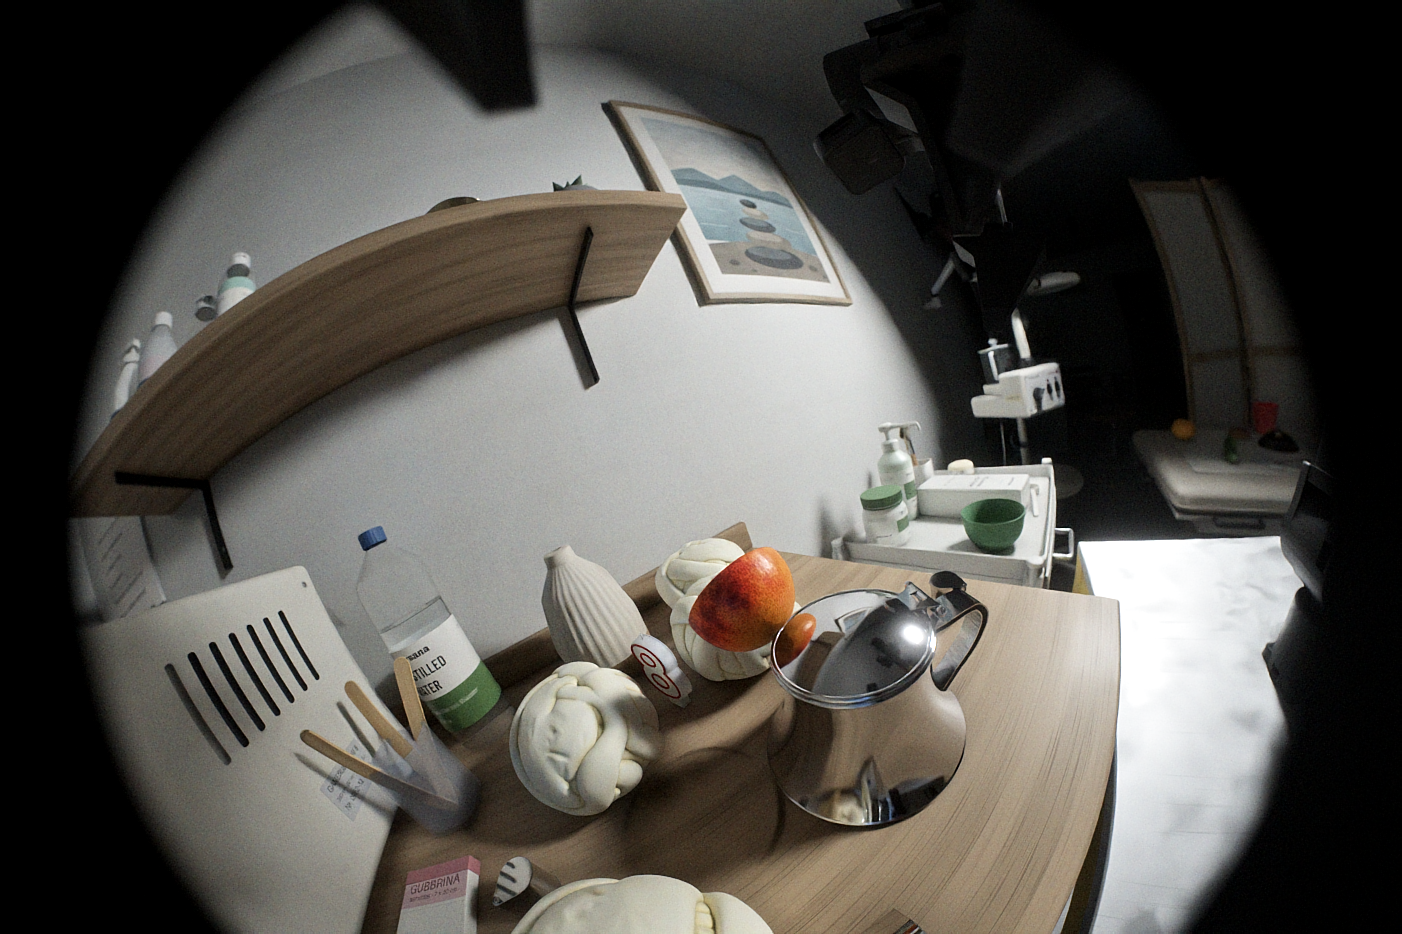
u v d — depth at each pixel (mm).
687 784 174
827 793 124
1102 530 962
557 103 299
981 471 584
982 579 343
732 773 173
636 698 197
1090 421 2171
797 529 639
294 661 129
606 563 454
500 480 376
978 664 162
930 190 1230
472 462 356
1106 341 2059
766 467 592
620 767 156
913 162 963
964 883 58
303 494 229
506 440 377
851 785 118
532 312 369
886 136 84
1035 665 132
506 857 130
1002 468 535
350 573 272
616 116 360
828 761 126
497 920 82
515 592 391
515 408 379
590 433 433
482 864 122
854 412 733
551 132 316
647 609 471
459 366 333
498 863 124
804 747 139
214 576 133
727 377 542
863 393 756
